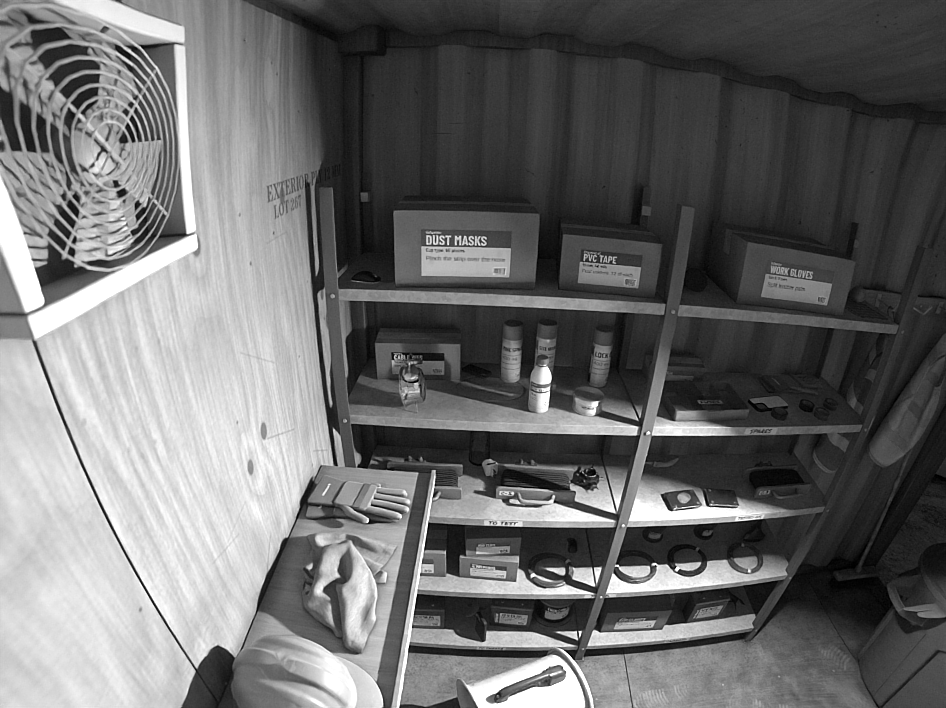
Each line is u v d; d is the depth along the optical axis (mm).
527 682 1450
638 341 1758
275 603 927
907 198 1453
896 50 824
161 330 621
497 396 1544
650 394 1356
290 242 1089
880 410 1868
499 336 1760
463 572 1798
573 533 2042
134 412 560
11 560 364
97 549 468
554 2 905
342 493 1229
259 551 946
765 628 2011
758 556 1832
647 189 1476
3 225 295
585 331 1726
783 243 1259
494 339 1770
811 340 1721
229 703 700
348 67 1308
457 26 1252
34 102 311
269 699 624
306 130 1104
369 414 1423
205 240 724
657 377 1332
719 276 1411
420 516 1213
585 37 1233
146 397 588
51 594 402
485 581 1799
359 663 821
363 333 1679
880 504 2104
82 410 458
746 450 1946
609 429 1414
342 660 810
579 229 1302
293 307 1137
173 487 648
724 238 1371
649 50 1297
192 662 641
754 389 1624
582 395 1465
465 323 1724
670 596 2033
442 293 1253
